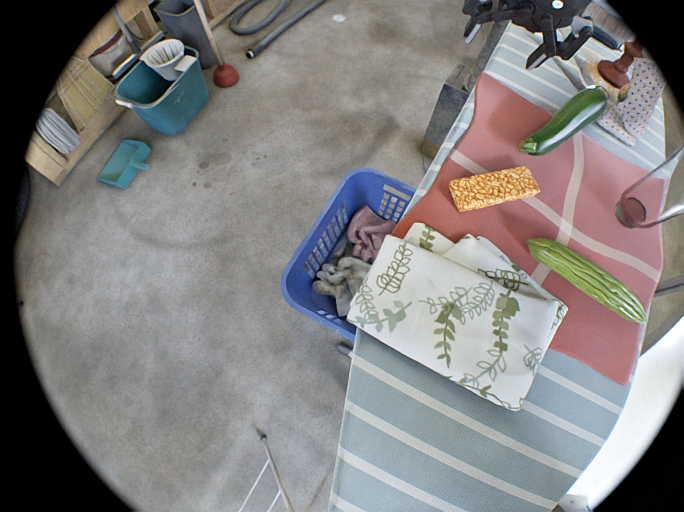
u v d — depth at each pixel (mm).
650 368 460
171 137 1414
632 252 388
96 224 1253
